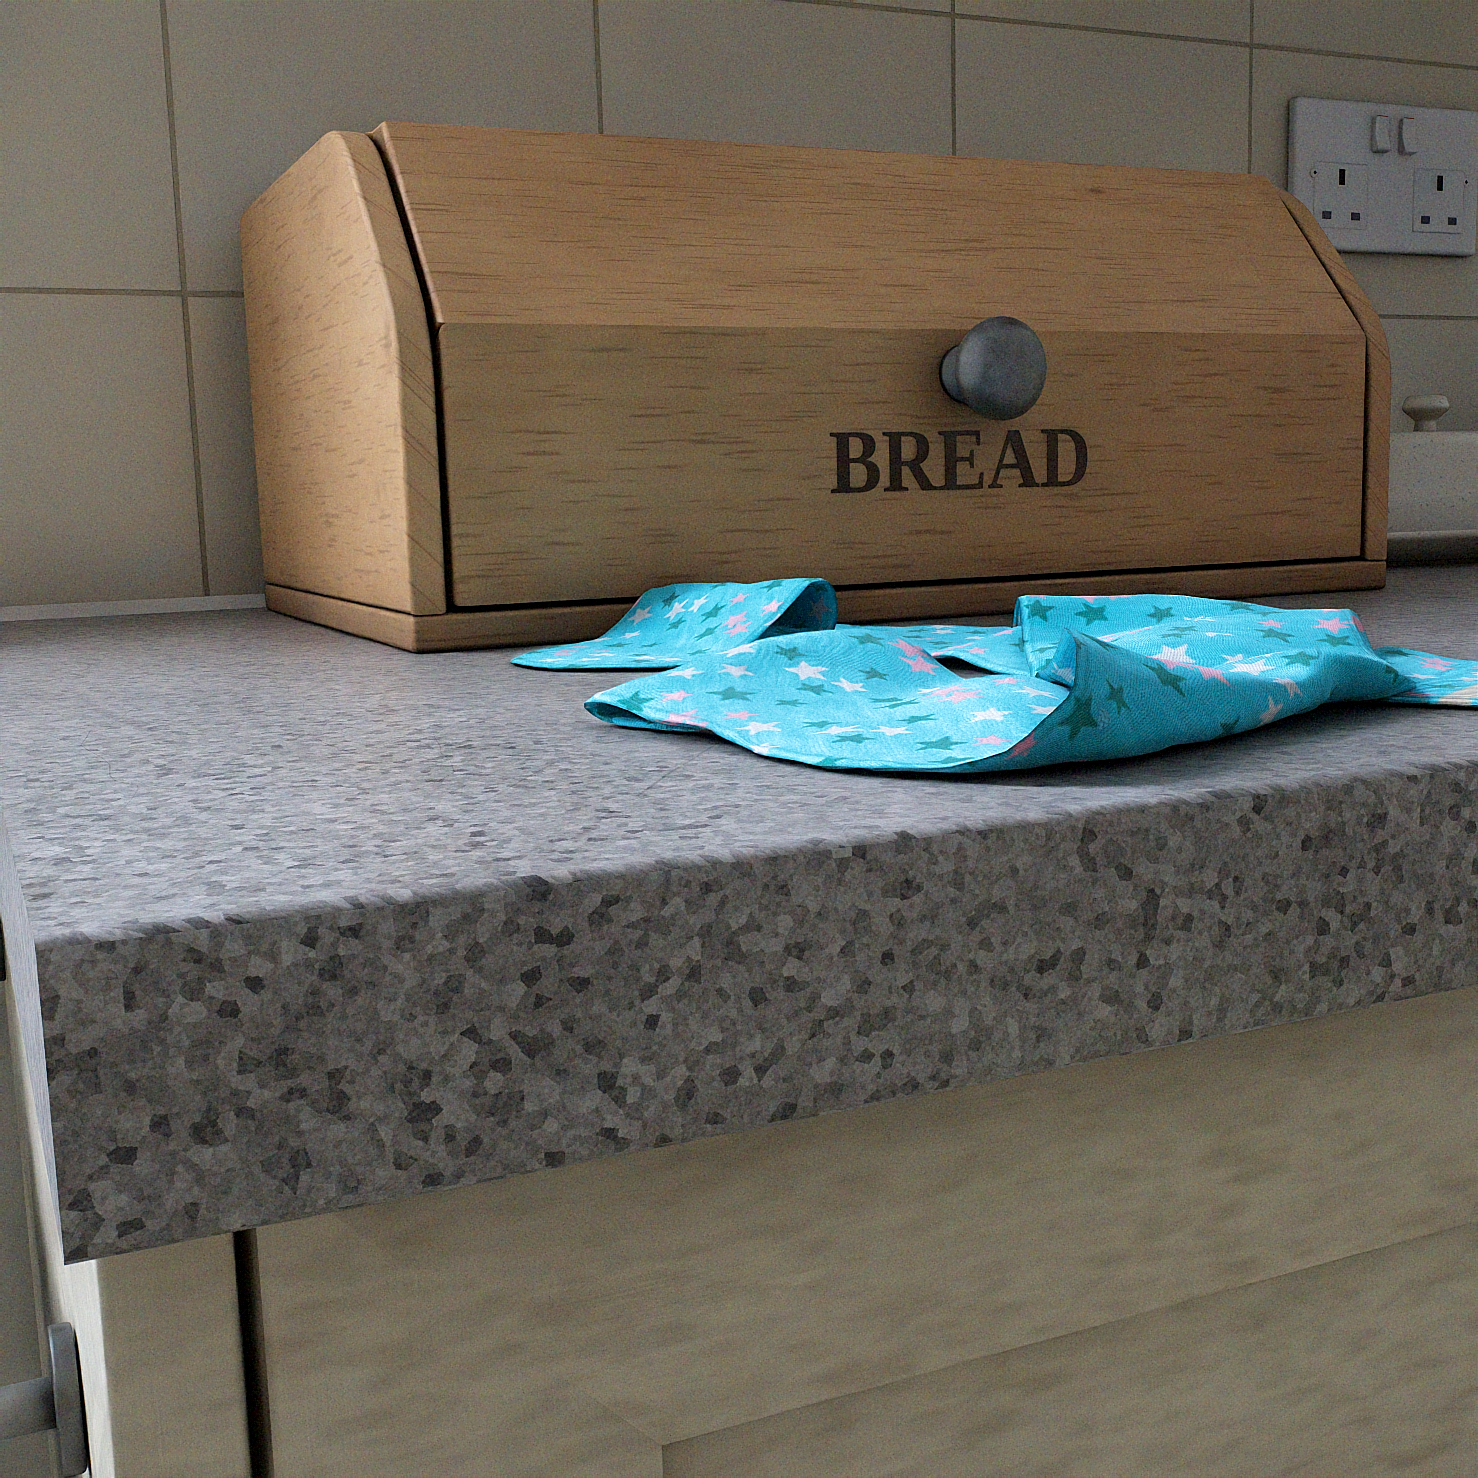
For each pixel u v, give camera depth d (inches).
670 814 10.16
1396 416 42.14
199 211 30.07
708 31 33.55
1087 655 11.23
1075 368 24.45
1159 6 37.81
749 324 22.30
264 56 30.20
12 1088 30.89
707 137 33.81
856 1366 11.61
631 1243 10.77
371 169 21.74
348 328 22.52
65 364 29.48
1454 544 33.21
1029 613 17.78
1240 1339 13.48
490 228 21.76
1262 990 10.67
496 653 20.78
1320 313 26.53
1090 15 37.10
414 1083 8.44
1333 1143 13.20
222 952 7.97
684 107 33.54
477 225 21.72
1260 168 39.50
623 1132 8.95
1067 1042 10.08
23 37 28.59
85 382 29.65
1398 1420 14.35
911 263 24.05
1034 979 9.93
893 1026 9.56
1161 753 11.87
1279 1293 13.60
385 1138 8.41
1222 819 10.36
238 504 30.96
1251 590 26.29
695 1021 9.04
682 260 22.57
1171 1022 10.40
